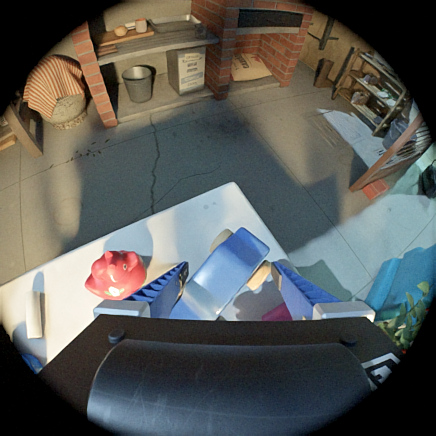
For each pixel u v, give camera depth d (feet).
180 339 0.229
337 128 5.442
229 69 4.776
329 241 3.789
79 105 4.404
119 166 4.229
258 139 4.888
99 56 3.526
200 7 4.152
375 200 4.339
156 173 4.212
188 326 0.254
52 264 1.041
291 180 4.384
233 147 4.703
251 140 4.853
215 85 5.175
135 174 4.164
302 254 3.634
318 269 3.526
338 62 6.008
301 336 0.226
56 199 3.775
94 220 3.641
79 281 1.016
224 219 1.242
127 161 4.303
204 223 1.221
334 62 6.134
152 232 1.171
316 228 3.896
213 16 3.935
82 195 3.855
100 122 4.825
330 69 5.775
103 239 1.132
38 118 4.737
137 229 1.173
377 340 0.200
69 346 0.207
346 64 5.798
